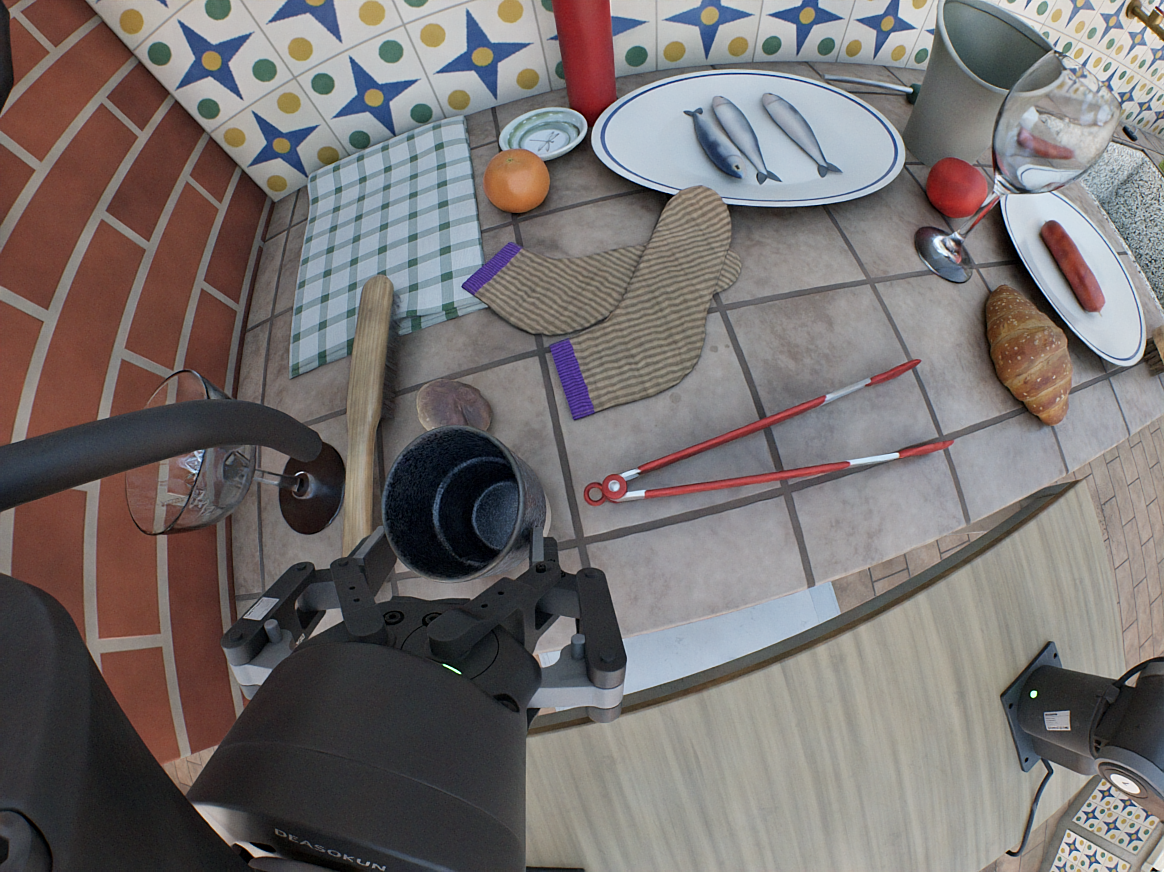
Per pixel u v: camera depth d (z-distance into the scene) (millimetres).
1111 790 449
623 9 317
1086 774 117
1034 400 220
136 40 169
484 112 415
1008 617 221
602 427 289
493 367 314
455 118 399
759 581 246
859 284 289
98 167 180
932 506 237
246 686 99
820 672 243
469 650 112
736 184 323
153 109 226
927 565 968
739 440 272
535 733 263
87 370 190
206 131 306
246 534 311
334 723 57
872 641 242
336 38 277
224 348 348
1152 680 91
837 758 222
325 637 110
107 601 177
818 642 253
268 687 65
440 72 355
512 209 334
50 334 157
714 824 223
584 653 120
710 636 811
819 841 204
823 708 235
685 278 301
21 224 121
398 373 326
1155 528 748
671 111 360
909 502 241
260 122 330
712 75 355
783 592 242
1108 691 120
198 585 264
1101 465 888
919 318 273
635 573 260
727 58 384
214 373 331
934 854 175
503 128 399
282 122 343
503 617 128
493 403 306
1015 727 189
